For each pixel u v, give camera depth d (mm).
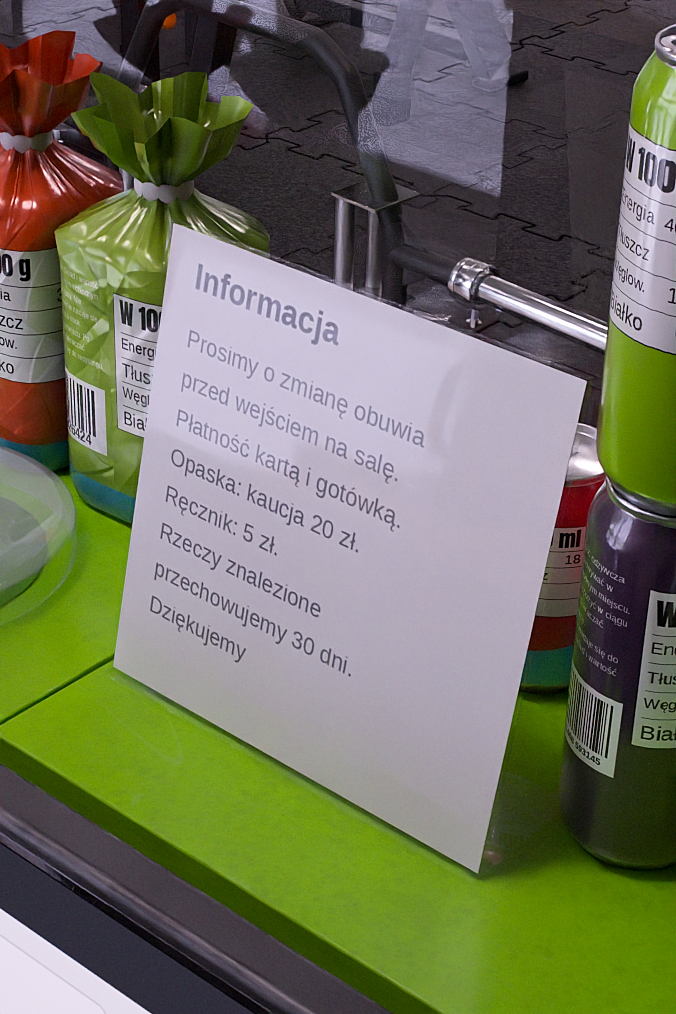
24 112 985
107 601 969
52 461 1063
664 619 738
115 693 904
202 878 811
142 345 963
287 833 824
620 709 765
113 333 970
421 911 786
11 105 985
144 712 893
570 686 792
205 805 838
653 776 776
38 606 963
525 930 778
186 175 941
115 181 1031
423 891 796
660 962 765
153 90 987
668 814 786
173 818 830
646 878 806
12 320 1019
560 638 888
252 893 793
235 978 647
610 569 741
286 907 786
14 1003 738
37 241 996
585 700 778
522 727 891
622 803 786
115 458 1007
